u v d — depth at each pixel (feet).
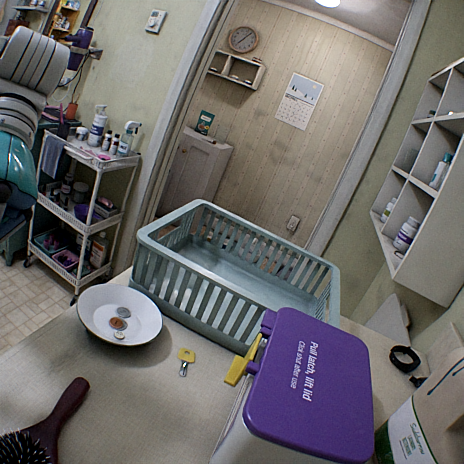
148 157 5.129
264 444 0.692
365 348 1.163
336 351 1.086
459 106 2.686
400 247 2.918
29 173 0.700
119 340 1.235
